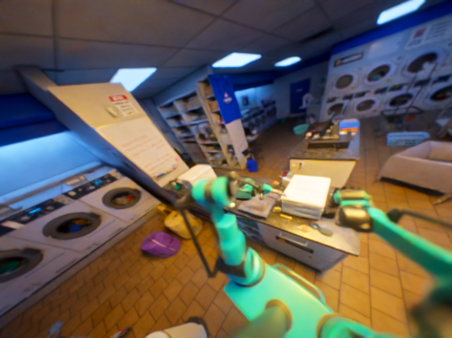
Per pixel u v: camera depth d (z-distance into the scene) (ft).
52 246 6.132
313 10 5.168
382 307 3.515
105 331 4.554
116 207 7.580
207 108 8.614
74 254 6.790
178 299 4.818
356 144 5.282
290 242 3.552
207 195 0.995
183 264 5.900
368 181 7.309
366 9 6.611
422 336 0.329
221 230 1.187
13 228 5.206
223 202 0.991
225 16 3.984
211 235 6.855
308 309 1.339
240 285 1.650
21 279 5.662
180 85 9.797
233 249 1.224
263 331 0.438
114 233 7.964
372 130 12.460
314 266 4.248
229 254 1.246
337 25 7.724
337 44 12.677
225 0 3.361
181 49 5.166
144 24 3.370
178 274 5.581
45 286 6.241
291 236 3.172
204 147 12.674
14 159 7.860
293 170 6.315
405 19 10.223
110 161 8.963
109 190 7.273
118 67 5.156
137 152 5.262
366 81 13.529
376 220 0.983
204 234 7.022
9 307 5.596
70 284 6.469
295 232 2.815
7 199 6.568
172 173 6.714
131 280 5.871
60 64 3.967
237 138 10.337
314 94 21.523
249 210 3.529
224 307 4.312
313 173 5.877
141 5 2.821
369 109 15.030
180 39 4.494
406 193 6.132
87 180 6.928
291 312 1.351
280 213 3.334
